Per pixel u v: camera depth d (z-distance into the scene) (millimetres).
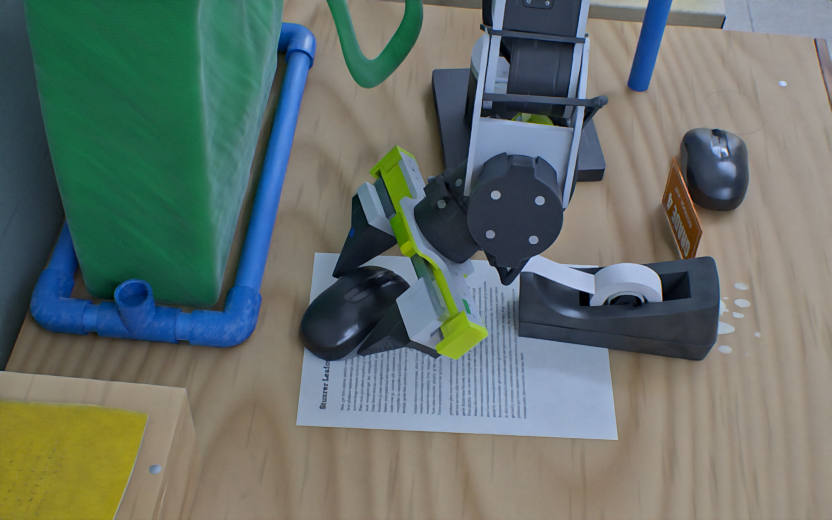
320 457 769
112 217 781
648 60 1008
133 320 798
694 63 1068
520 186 677
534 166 674
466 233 757
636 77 1026
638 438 789
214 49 753
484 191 682
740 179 924
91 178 750
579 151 959
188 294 835
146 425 666
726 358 838
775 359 839
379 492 753
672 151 986
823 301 878
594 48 1077
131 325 803
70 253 853
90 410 663
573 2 691
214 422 785
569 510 750
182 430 685
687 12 1123
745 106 1029
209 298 837
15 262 887
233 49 785
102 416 661
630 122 1009
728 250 910
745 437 793
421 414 794
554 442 784
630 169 969
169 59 658
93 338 828
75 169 742
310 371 815
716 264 900
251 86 813
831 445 791
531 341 841
